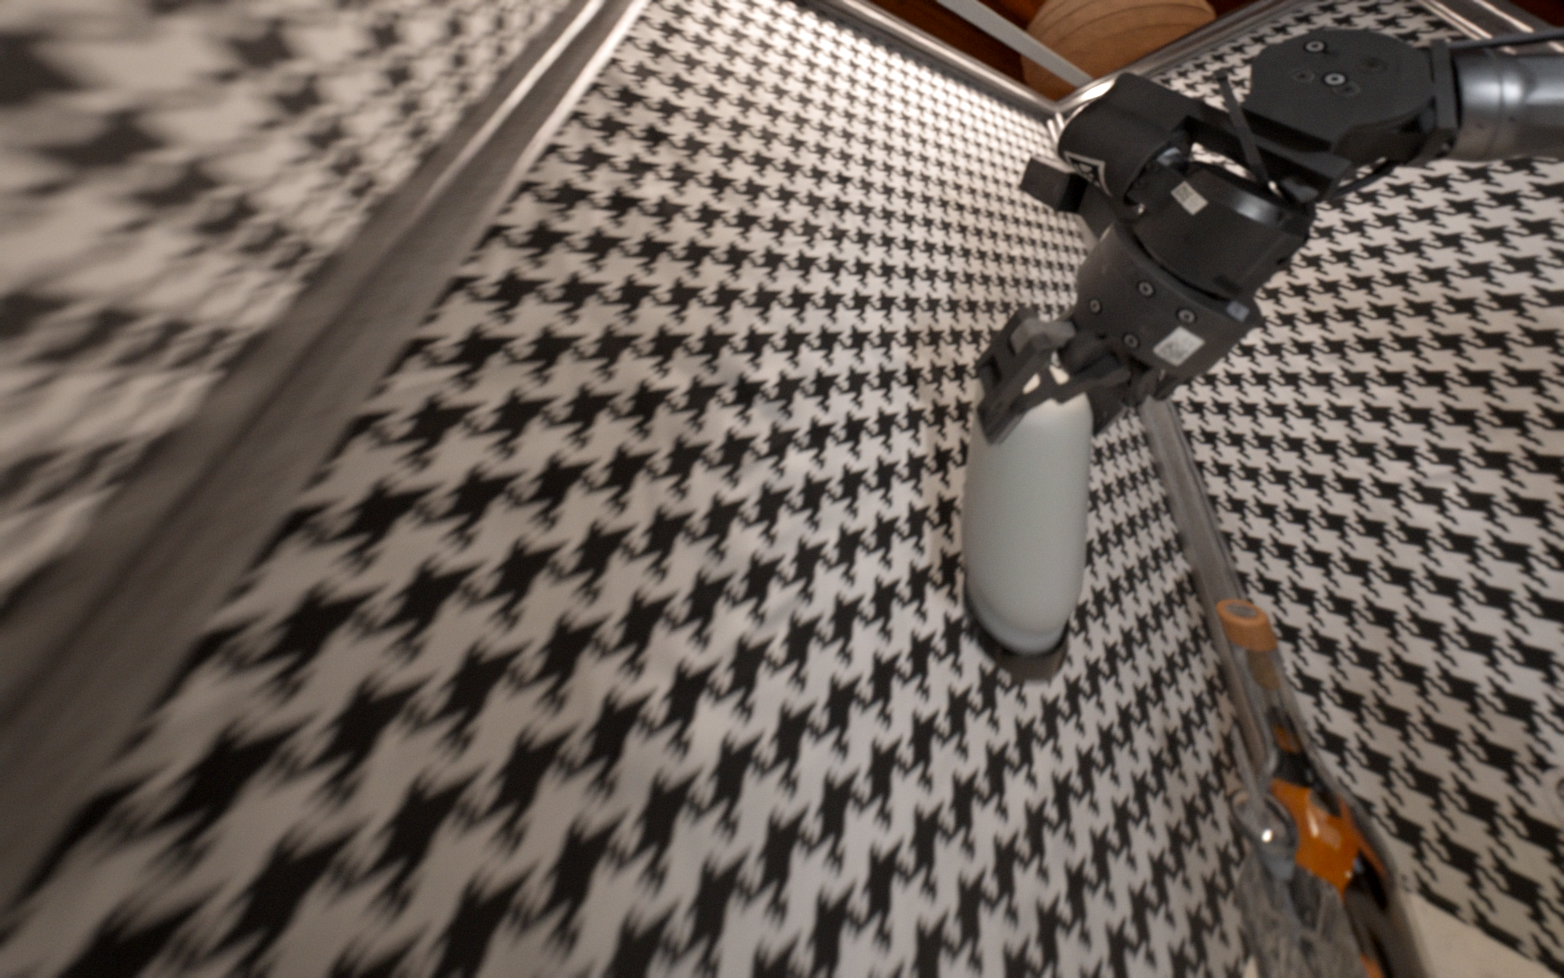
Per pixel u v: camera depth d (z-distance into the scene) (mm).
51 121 74
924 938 208
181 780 132
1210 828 325
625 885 168
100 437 117
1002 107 803
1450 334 414
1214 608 435
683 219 320
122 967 117
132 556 131
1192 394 549
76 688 116
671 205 320
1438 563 370
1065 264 640
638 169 319
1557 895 287
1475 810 318
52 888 117
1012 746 273
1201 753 354
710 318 296
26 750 110
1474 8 475
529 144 253
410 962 138
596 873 166
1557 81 139
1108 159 213
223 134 106
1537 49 428
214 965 123
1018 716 284
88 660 122
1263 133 182
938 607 289
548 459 215
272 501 147
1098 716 317
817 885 197
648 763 186
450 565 181
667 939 168
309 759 145
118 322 105
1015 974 221
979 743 263
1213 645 424
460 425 203
